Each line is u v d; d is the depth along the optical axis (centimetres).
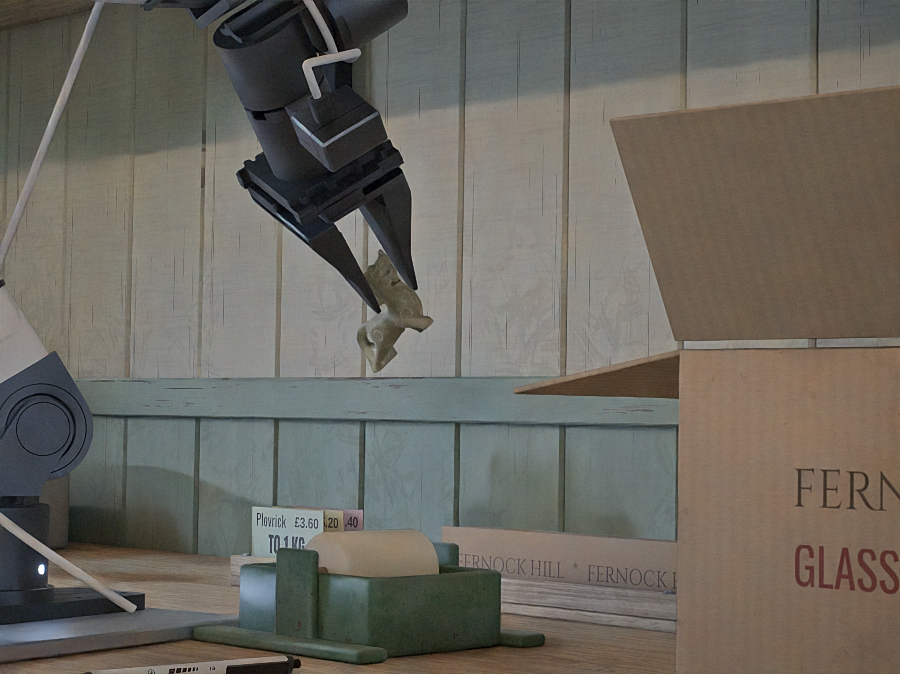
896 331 74.9
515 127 160.3
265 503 181.2
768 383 79.1
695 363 81.6
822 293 76.2
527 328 158.4
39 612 116.8
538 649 115.0
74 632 111.1
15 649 105.3
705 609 80.8
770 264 77.2
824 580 77.0
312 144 119.8
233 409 184.1
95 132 203.2
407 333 168.4
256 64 122.9
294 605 112.5
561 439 155.5
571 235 155.4
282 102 124.6
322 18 123.3
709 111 75.7
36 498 119.6
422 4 168.7
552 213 157.0
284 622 113.1
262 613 115.8
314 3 124.1
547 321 156.9
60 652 108.0
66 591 125.2
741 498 79.8
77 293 204.4
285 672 102.0
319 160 120.5
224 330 186.6
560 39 157.1
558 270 156.2
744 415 79.9
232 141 186.8
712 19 146.1
